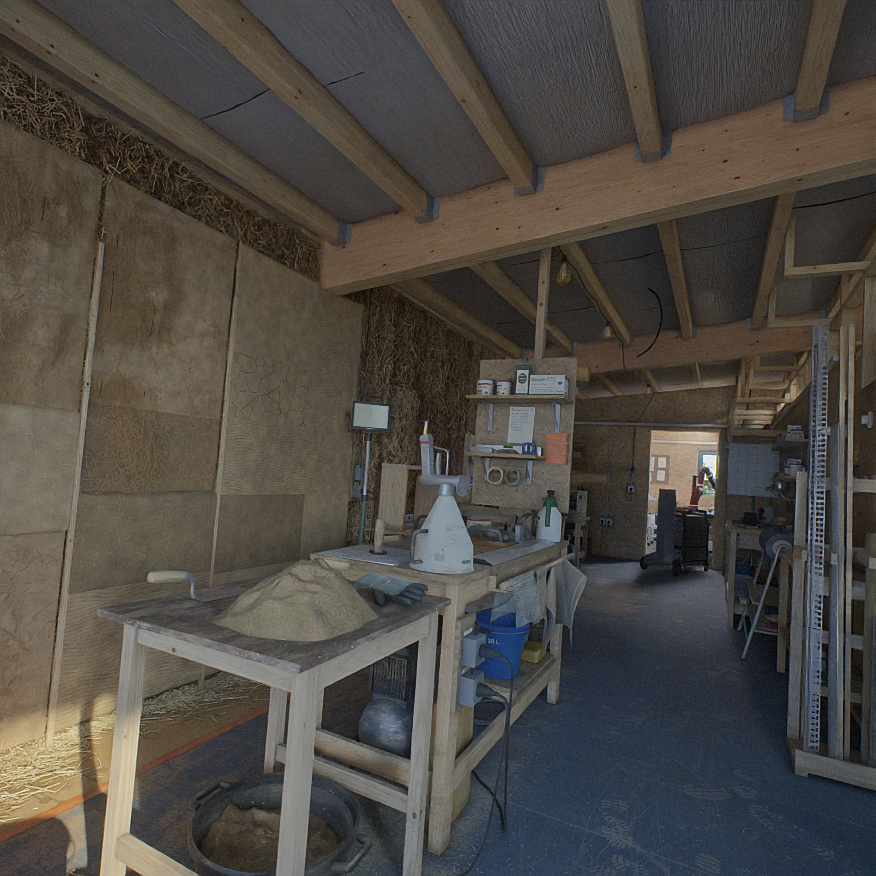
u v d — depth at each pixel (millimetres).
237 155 2624
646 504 8586
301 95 2137
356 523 3932
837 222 3421
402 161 2754
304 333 3313
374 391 4036
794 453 5700
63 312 2120
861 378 3139
